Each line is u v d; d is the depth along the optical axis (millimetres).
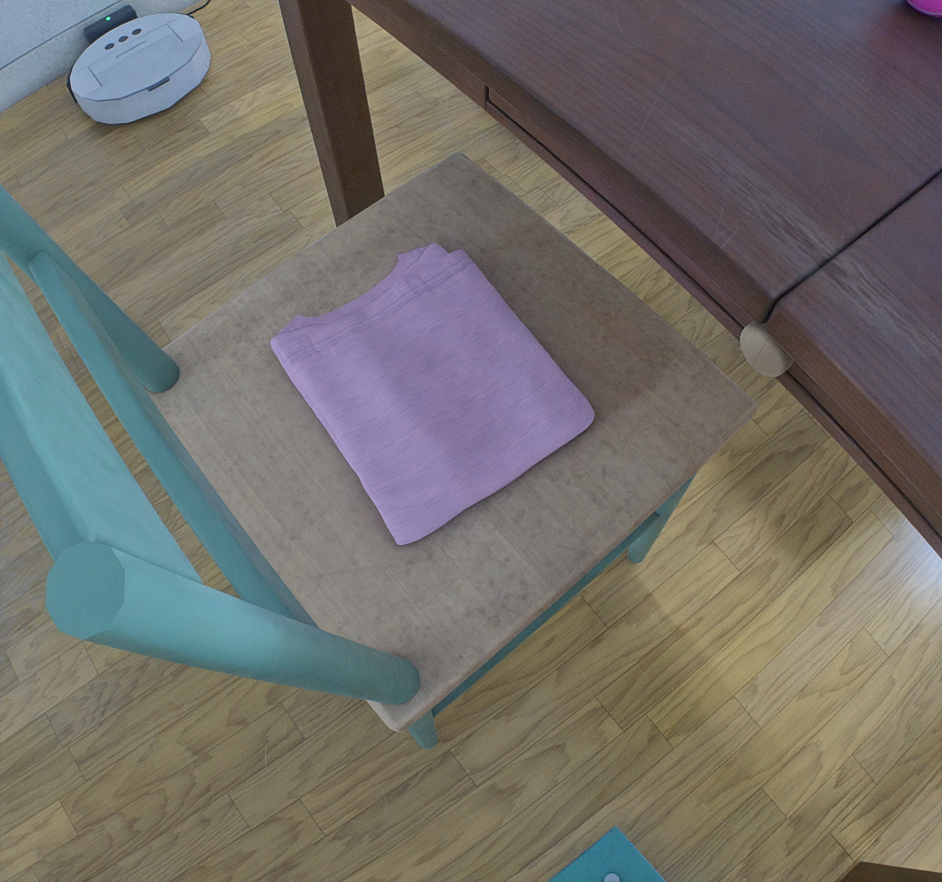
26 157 1433
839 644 968
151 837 877
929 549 1020
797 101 387
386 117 1418
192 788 908
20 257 443
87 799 896
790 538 1038
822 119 381
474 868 863
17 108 1516
